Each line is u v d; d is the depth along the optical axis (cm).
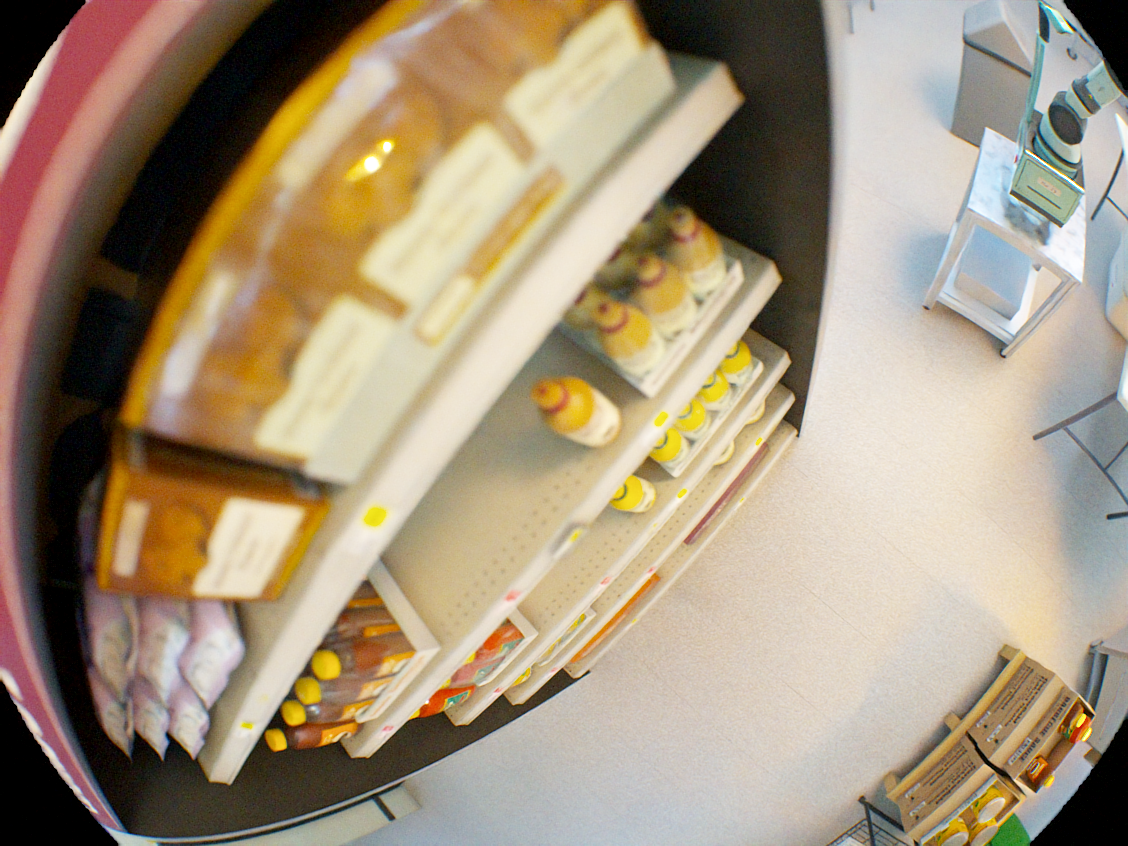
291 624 35.3
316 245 22.4
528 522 64.3
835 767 111.0
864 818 88.6
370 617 60.6
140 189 32.5
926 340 138.3
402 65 18.9
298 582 35.6
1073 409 102.2
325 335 26.3
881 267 151.8
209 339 20.4
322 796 53.7
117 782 21.2
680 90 31.7
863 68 172.3
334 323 26.3
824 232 44.1
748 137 39.0
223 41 28.9
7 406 5.1
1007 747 59.1
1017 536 105.7
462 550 67.8
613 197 33.0
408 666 61.0
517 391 70.9
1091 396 97.7
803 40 23.1
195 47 5.4
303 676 56.6
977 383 125.8
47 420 33.1
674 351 57.8
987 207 82.2
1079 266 65.5
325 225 22.0
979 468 119.3
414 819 169.2
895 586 123.8
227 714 37.9
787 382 105.7
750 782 122.1
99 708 23.8
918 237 146.6
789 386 107.3
